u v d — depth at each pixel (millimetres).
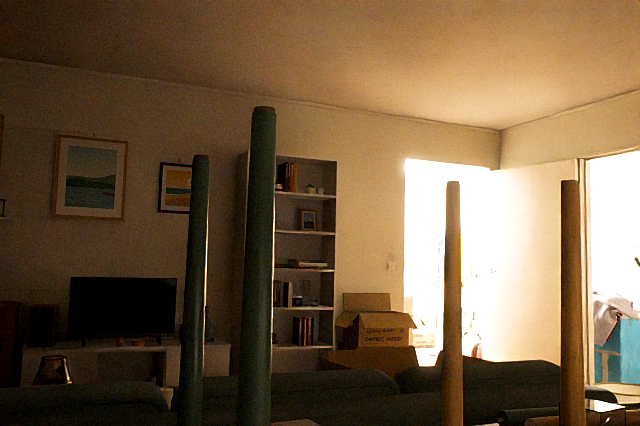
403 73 4322
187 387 812
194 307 824
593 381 4919
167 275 4562
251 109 4950
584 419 861
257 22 3470
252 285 555
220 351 4281
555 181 5170
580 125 5076
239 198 4723
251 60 4128
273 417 1077
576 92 4674
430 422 1178
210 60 4150
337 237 5185
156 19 3465
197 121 4753
